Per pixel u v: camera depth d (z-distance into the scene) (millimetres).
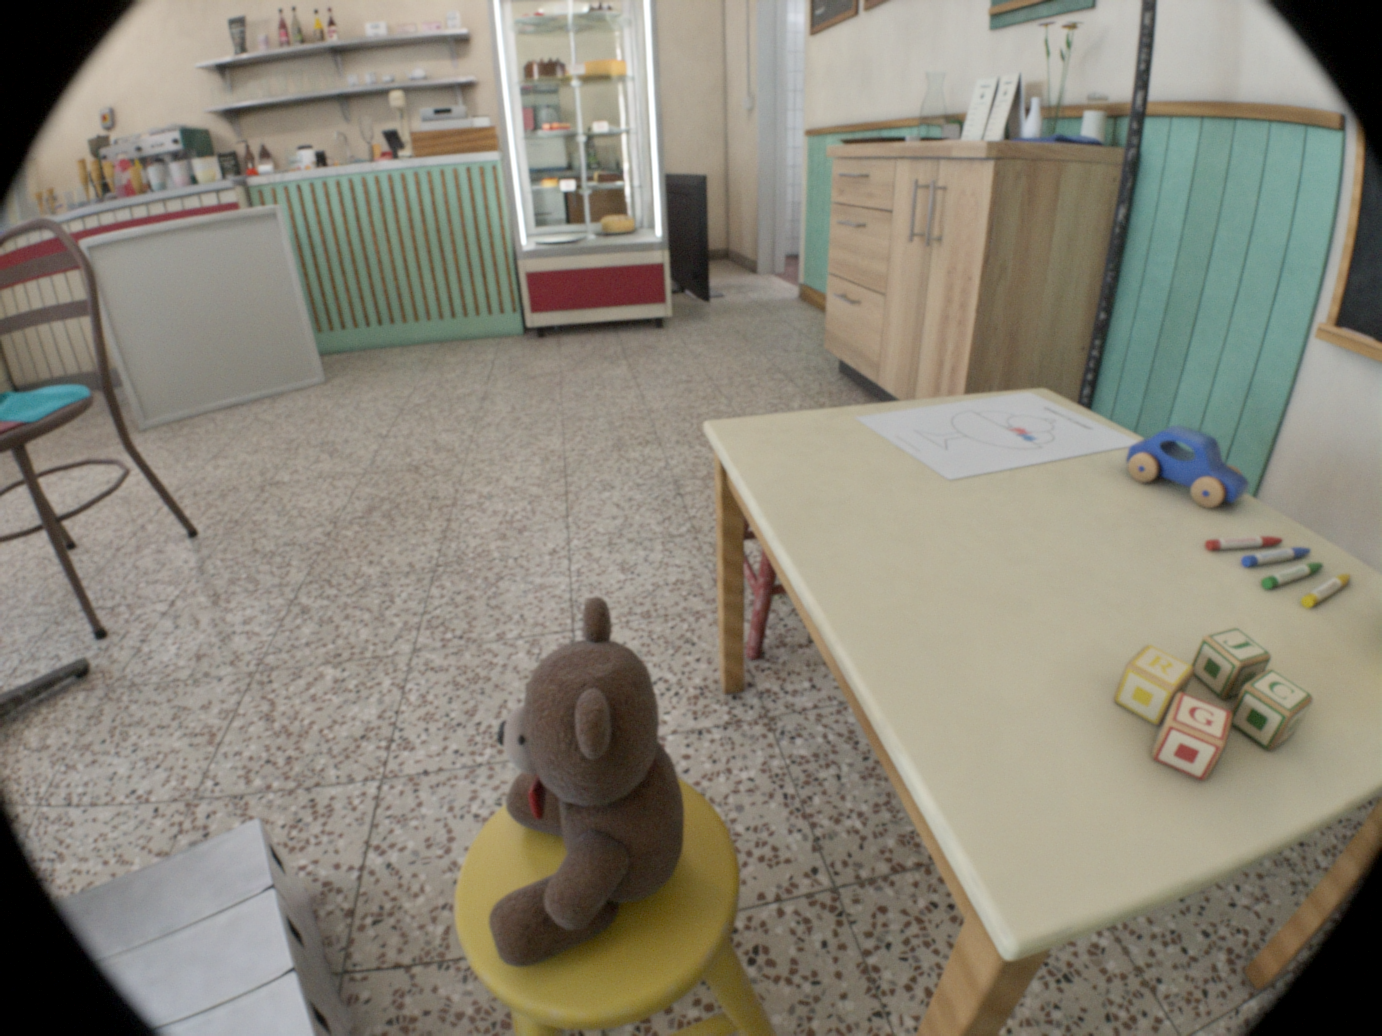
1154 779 362
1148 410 1616
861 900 775
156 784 926
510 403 2462
